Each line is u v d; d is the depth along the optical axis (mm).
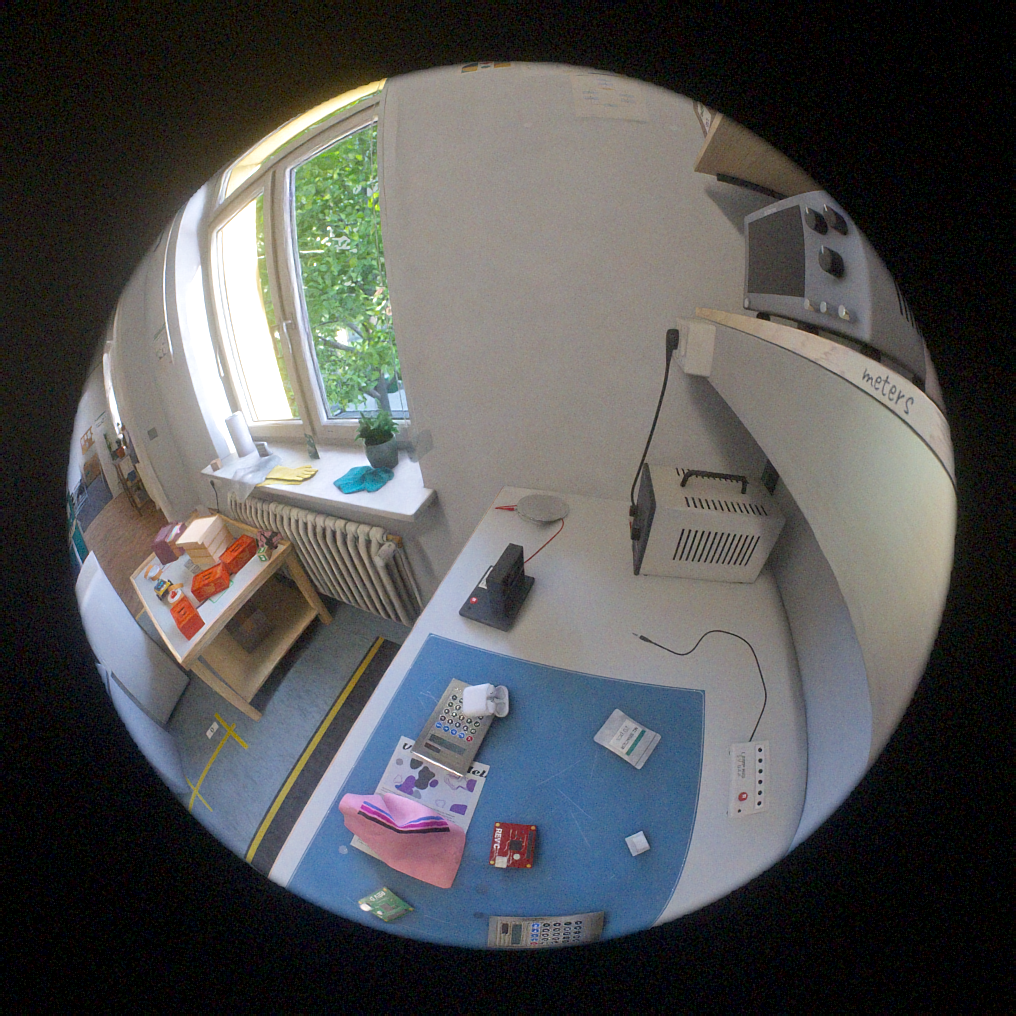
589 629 505
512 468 886
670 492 518
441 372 786
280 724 1063
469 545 690
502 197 499
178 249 707
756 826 197
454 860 229
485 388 777
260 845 518
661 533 518
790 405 186
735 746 295
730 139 159
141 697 698
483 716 388
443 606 561
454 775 325
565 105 318
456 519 1065
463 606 538
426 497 980
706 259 458
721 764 294
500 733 374
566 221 502
